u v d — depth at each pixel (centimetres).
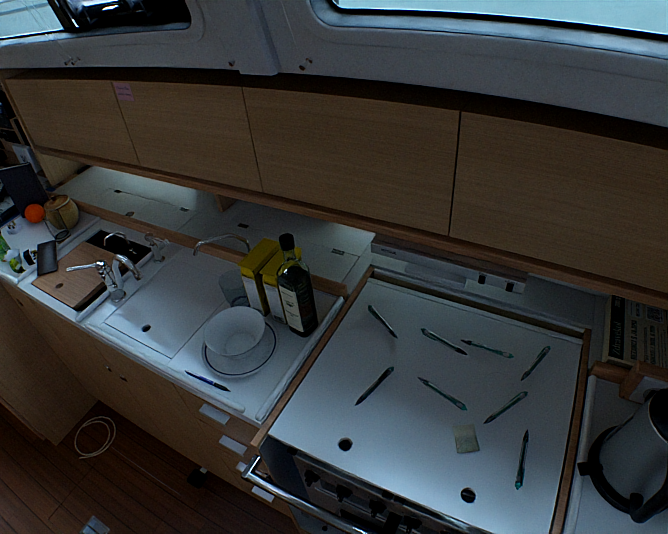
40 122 154.4
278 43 63.8
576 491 70.9
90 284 127.7
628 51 39.3
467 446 81.4
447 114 80.2
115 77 122.4
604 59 41.0
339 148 97.4
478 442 82.4
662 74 38.7
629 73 40.6
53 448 178.8
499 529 69.3
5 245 138.9
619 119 74.3
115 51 86.5
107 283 116.1
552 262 89.2
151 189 168.3
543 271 90.5
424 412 88.7
